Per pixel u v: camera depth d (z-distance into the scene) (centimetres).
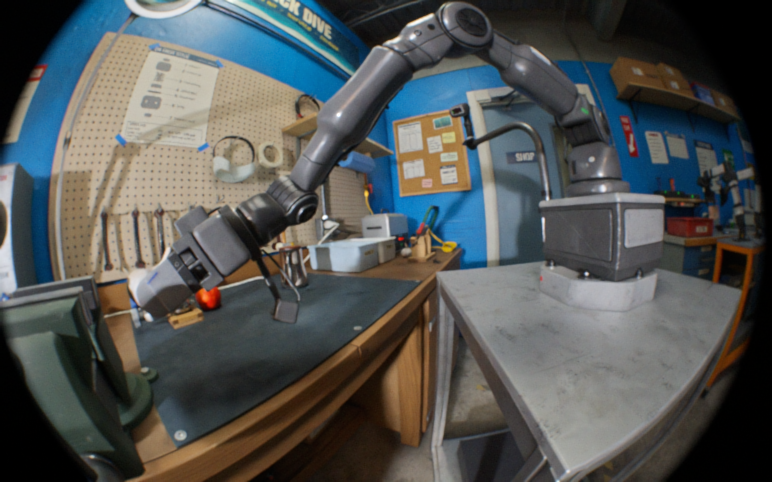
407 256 106.3
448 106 158.1
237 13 51.3
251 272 74.4
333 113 19.1
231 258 16.6
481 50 18.9
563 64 103.4
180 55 38.9
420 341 65.6
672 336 8.4
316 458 51.3
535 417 9.8
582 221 26.0
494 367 19.3
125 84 26.1
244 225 18.5
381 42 178.3
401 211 188.5
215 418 13.1
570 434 6.8
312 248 90.8
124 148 32.8
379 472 56.9
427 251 101.8
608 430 5.2
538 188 141.2
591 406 8.1
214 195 61.9
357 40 144.8
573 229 28.3
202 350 25.6
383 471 57.4
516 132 142.7
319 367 25.2
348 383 32.6
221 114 60.4
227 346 28.1
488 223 154.8
